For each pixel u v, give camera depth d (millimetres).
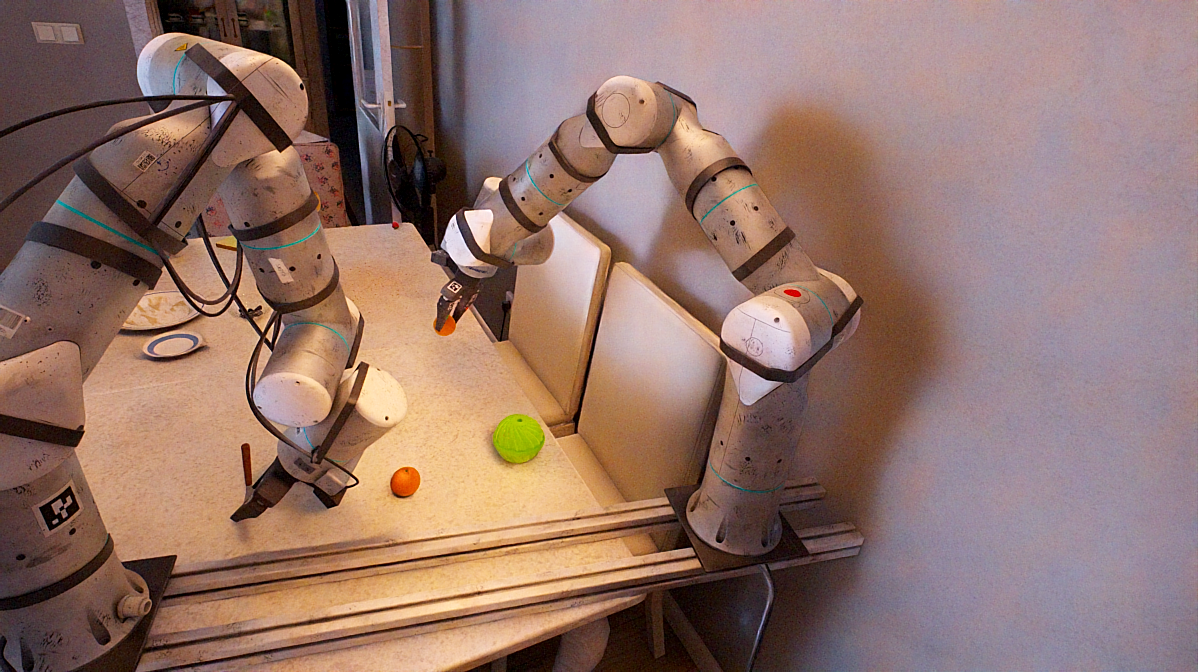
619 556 1038
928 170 909
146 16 2839
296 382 846
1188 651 716
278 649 834
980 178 844
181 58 669
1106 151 714
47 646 741
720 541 1016
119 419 1224
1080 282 757
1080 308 761
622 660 1692
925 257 933
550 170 1022
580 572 954
